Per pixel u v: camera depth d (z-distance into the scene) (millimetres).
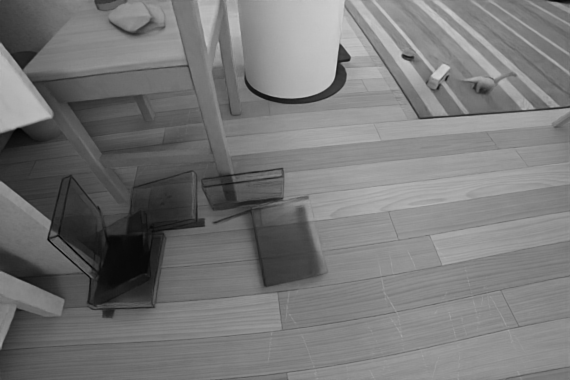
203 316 609
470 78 1035
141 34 519
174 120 995
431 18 1444
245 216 759
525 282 618
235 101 951
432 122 955
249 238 721
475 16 1470
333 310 610
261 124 967
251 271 670
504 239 687
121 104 1066
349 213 755
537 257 652
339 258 682
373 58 1202
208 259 690
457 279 634
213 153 644
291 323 596
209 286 650
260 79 995
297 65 911
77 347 566
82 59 478
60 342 571
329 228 731
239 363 550
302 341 573
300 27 811
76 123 573
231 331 589
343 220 743
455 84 1079
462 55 1214
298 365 545
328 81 1026
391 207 761
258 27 842
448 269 650
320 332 583
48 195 816
